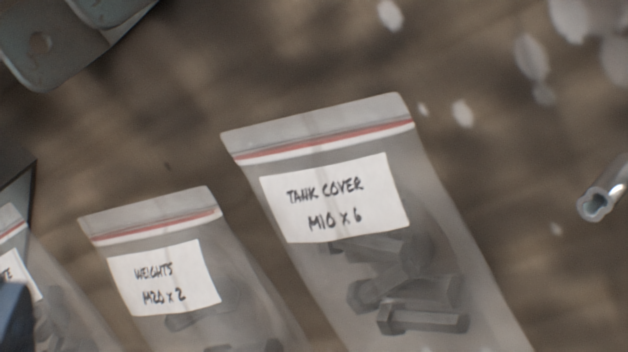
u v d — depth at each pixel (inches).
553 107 22.58
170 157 29.00
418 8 23.13
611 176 21.81
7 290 7.94
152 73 27.93
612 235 23.25
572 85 22.15
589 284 24.14
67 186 31.77
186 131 28.26
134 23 27.21
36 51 29.80
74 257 33.15
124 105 28.98
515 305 25.44
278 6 24.98
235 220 28.84
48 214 32.84
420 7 23.09
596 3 21.06
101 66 28.75
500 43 22.52
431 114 24.19
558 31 21.74
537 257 24.53
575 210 23.44
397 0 23.30
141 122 28.95
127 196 30.59
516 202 24.12
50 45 27.42
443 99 23.86
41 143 31.48
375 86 24.61
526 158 23.47
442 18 22.95
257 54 25.91
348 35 24.35
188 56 27.04
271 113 26.52
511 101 23.02
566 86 22.21
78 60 27.52
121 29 27.53
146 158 29.51
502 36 22.45
